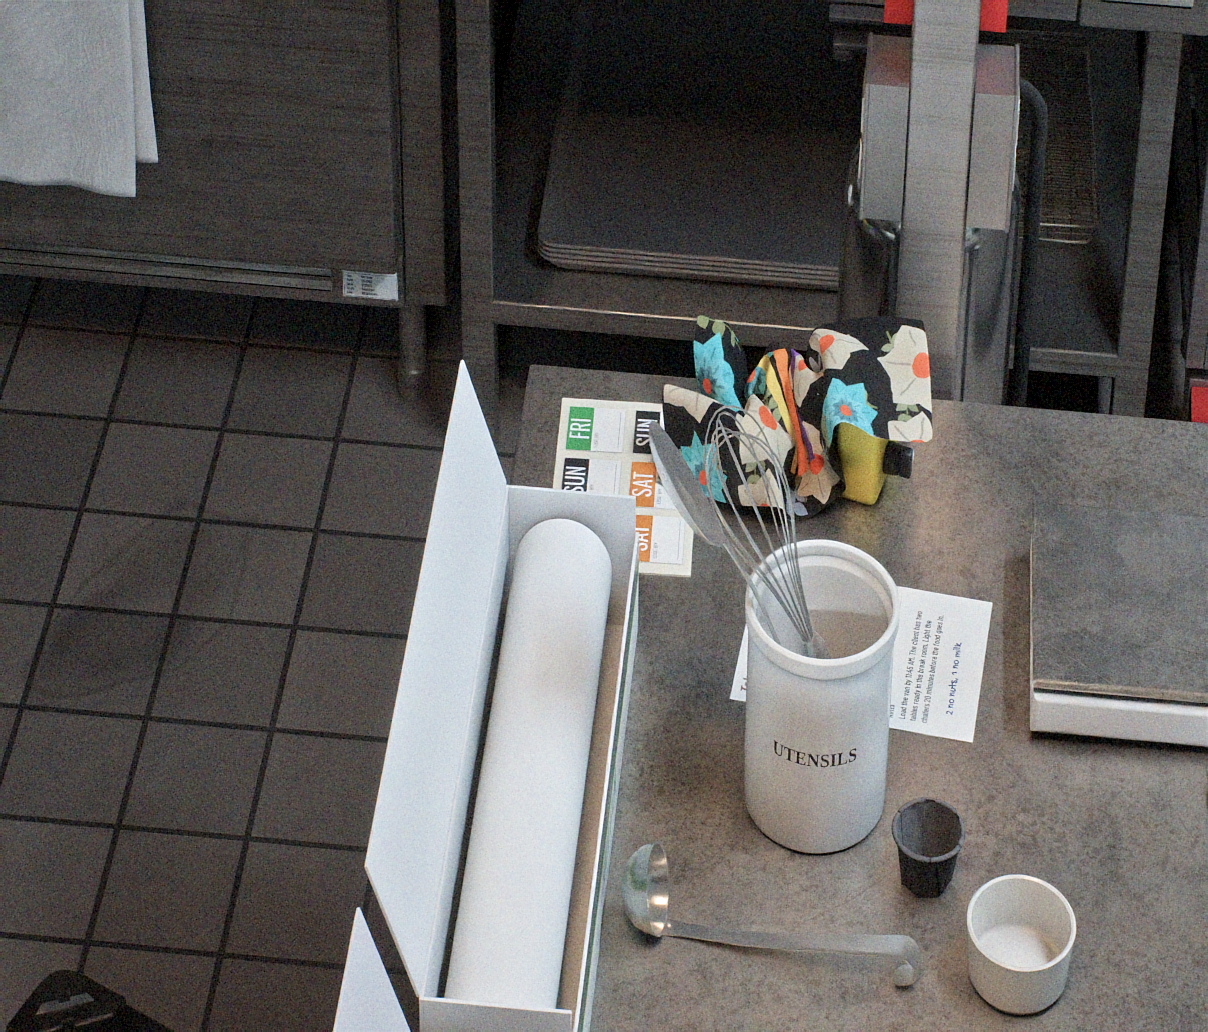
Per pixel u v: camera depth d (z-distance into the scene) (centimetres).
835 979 253.7
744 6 474.9
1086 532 282.2
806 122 455.6
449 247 438.5
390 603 422.2
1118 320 427.5
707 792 267.0
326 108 418.8
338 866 390.4
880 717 259.0
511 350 458.6
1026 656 279.5
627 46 466.7
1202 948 257.4
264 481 437.6
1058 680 269.5
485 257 426.1
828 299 432.4
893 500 292.7
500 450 443.8
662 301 430.7
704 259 430.1
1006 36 476.6
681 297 431.4
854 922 257.9
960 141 293.1
